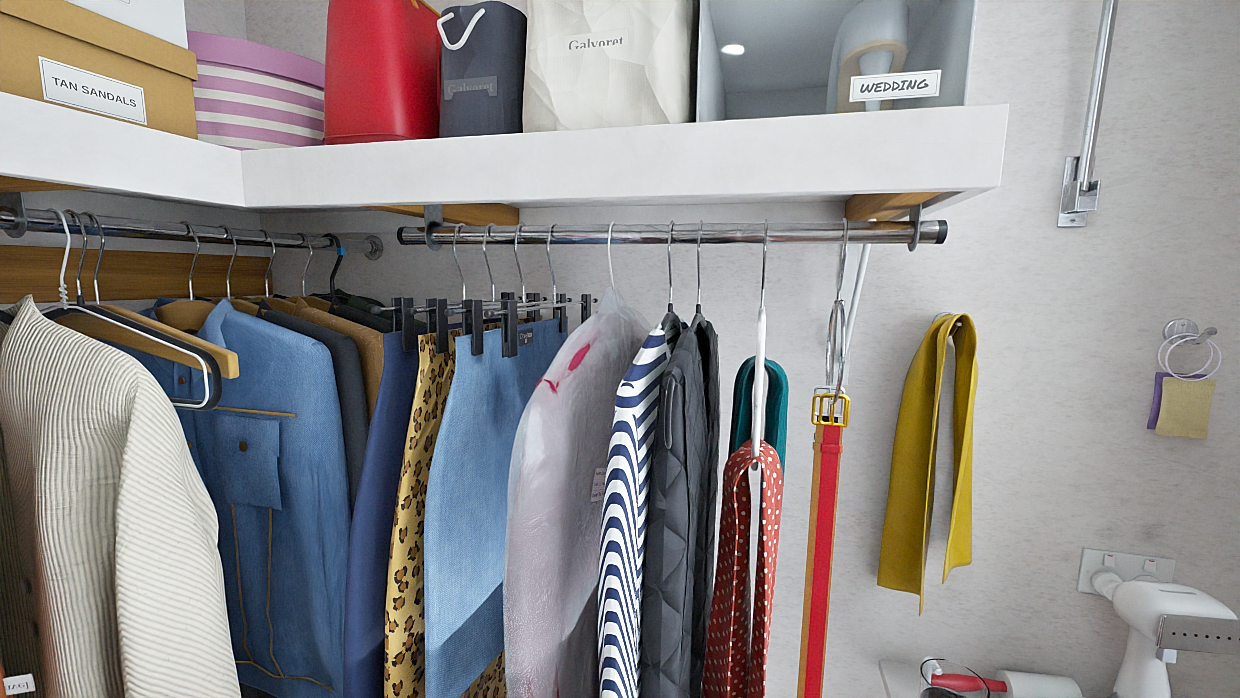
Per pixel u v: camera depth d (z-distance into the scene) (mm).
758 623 594
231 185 619
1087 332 783
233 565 778
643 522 479
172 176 558
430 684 536
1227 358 744
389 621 539
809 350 891
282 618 767
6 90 490
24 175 447
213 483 767
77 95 540
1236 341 739
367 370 799
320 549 719
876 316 856
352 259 1109
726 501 599
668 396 455
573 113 561
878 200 583
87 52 546
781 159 471
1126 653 725
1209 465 766
